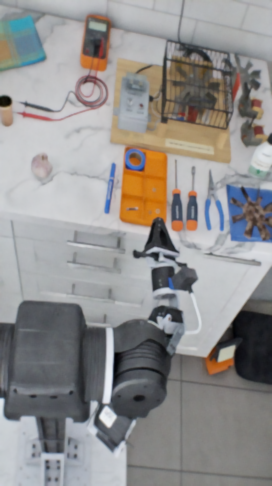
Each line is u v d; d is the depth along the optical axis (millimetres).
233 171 1282
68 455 1239
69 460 1231
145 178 1213
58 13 1430
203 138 1284
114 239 1253
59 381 627
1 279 1494
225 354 1894
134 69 1359
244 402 1951
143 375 671
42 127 1233
